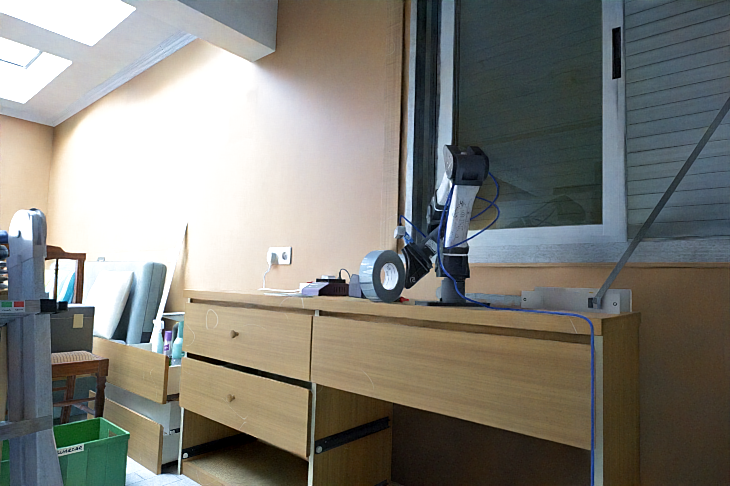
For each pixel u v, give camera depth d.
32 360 1.108
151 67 3.344
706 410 1.110
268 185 2.316
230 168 2.555
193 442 1.889
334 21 2.092
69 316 2.001
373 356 1.219
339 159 2.000
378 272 1.231
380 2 1.916
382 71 1.878
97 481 1.600
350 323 1.282
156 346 2.497
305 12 2.234
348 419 1.485
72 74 3.665
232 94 2.603
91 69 3.565
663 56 1.365
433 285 1.640
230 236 2.502
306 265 2.085
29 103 4.327
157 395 1.888
